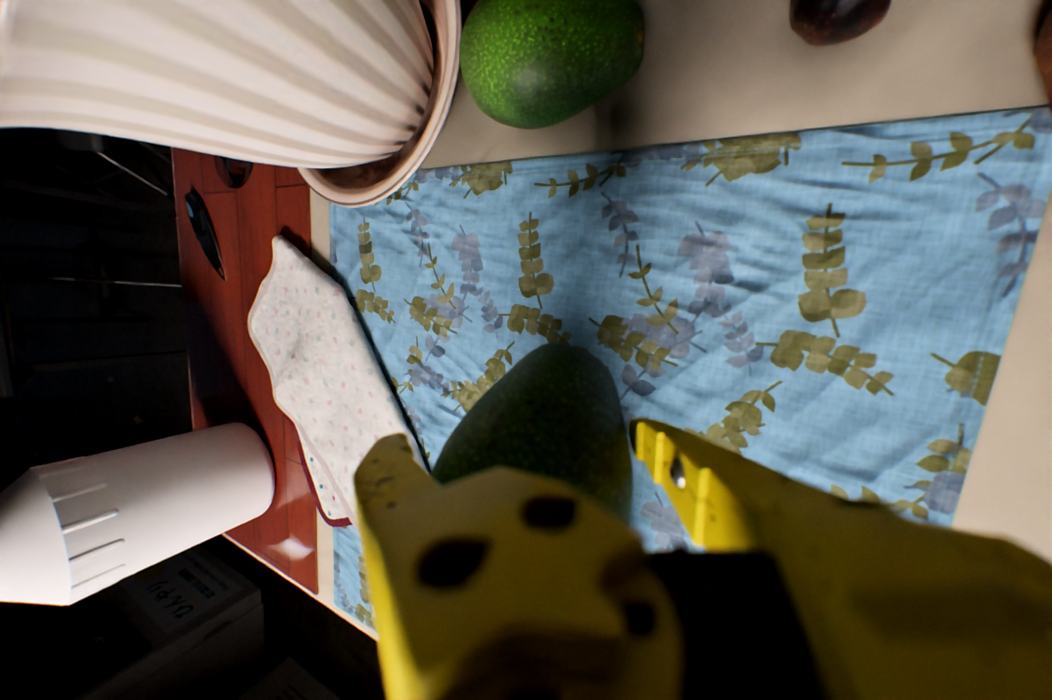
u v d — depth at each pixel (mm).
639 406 201
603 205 198
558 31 150
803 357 165
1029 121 128
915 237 145
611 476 86
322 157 200
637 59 165
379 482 68
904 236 146
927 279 144
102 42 108
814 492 60
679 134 178
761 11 159
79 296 2383
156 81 125
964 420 144
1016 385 137
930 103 139
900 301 149
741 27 163
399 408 280
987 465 143
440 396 265
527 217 219
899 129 143
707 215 176
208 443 340
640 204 189
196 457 325
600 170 196
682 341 187
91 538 260
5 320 988
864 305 154
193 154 378
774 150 162
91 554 259
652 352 195
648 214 188
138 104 130
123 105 128
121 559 276
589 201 201
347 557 339
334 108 172
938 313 144
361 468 75
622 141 191
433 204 249
